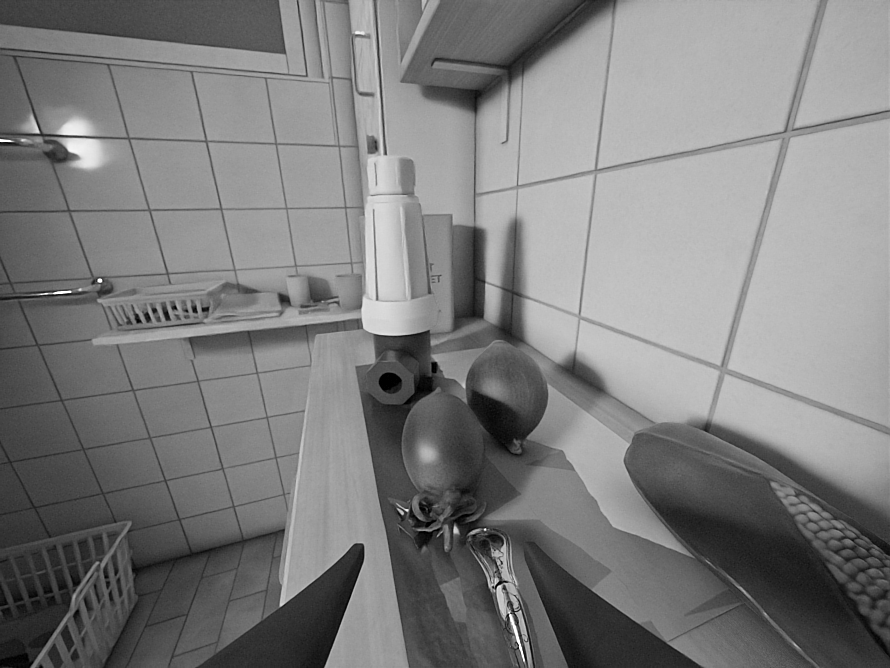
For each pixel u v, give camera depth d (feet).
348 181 2.974
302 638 0.216
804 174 0.621
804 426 0.664
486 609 0.521
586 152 1.124
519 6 1.068
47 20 2.467
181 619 2.982
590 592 0.262
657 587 0.546
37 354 2.665
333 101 2.765
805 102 0.608
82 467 3.006
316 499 0.742
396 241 1.020
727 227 0.751
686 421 0.898
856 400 0.591
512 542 0.628
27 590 3.176
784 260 0.663
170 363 2.973
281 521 3.793
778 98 0.643
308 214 2.955
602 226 1.096
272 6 2.821
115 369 2.858
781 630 0.446
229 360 3.115
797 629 0.420
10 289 2.500
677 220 0.857
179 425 3.151
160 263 2.733
